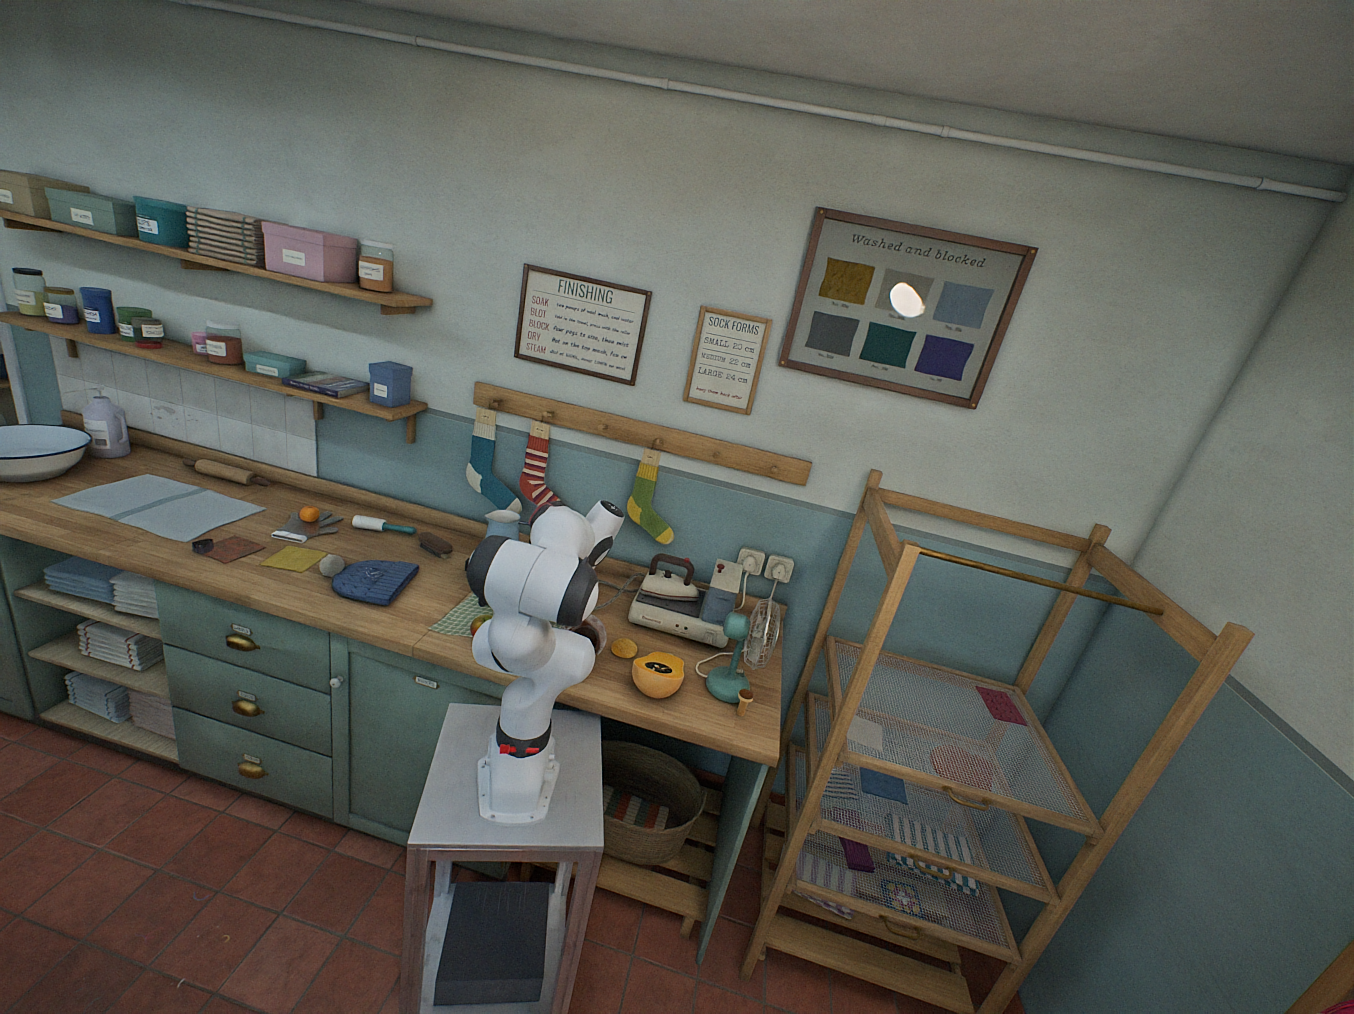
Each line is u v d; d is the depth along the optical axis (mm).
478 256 1860
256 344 2121
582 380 1929
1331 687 1151
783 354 1751
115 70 1888
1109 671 1759
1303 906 1103
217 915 1687
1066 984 1627
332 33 1726
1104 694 1756
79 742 2093
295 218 1935
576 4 1373
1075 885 1444
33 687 1994
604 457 2004
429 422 2090
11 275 2226
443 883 1697
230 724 1840
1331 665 1161
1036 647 1845
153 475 2131
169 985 1526
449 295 1921
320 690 1706
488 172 1770
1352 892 1030
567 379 1938
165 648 1775
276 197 1924
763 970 1829
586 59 1621
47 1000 1450
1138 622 1693
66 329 2051
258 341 2115
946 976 1774
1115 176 1481
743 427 1878
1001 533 1830
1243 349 1550
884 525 1478
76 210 1881
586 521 1088
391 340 2014
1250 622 1352
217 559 1743
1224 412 1580
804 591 2024
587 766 1397
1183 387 1605
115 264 2124
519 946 1534
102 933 1600
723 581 1800
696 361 1830
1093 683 1815
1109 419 1665
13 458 1842
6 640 1903
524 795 1228
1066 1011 1604
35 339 2303
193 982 1542
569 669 1189
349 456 2203
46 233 2136
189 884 1745
